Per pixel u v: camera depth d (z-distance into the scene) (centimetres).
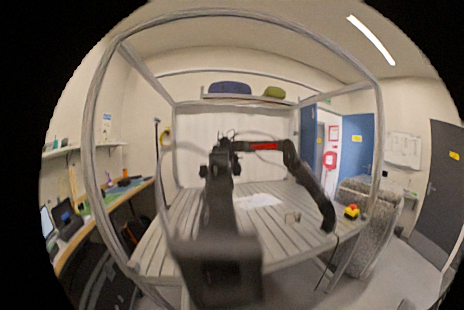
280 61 153.1
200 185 125.2
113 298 29.9
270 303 85.3
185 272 10.2
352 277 96.1
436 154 50.8
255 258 11.9
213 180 29.0
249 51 134.6
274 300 88.1
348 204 100.4
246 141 55.3
